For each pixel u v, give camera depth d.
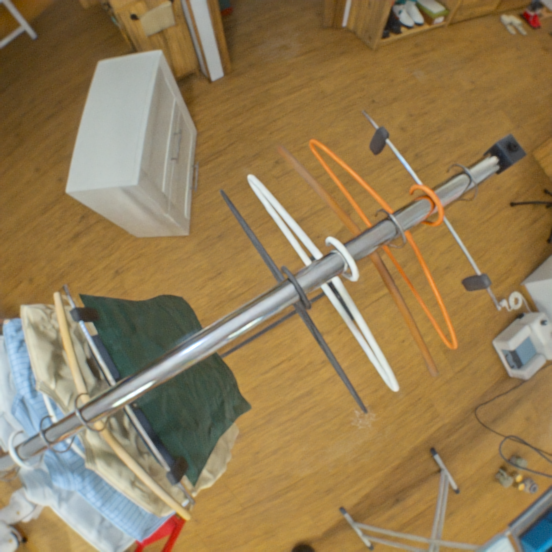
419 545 1.632
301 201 1.964
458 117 2.066
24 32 2.298
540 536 0.790
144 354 0.496
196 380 0.662
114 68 1.278
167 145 1.516
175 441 0.416
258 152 2.015
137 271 1.905
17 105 2.132
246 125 2.047
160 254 1.920
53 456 0.366
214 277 1.898
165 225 1.727
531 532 0.837
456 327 1.846
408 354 1.826
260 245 0.416
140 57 1.285
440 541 1.132
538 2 2.290
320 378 1.810
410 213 0.306
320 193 0.439
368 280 1.891
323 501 1.697
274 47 2.157
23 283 1.897
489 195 1.974
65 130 2.071
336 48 2.156
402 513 1.674
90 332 0.489
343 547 1.643
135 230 1.790
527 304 1.863
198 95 2.091
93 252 1.925
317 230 1.936
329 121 2.050
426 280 1.890
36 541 0.962
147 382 0.283
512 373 1.738
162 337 0.616
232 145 2.024
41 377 0.385
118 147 1.209
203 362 0.801
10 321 0.442
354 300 1.875
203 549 1.642
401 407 1.780
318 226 1.940
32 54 2.229
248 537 1.659
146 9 1.379
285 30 2.188
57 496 0.375
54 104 2.115
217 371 0.845
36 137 2.070
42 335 0.435
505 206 1.963
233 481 1.719
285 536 1.660
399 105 2.074
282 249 1.920
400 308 0.413
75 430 0.278
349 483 1.713
